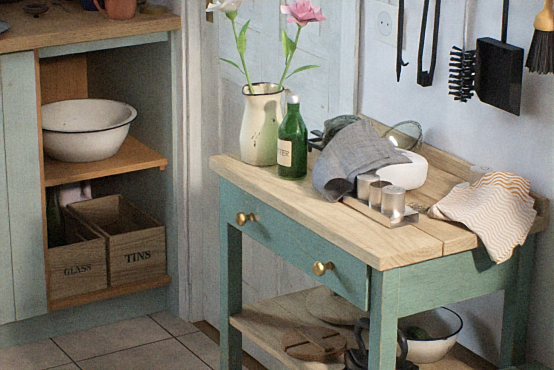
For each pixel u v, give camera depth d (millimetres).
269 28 3311
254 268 3600
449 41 2666
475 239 2416
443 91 2711
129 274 3849
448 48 2672
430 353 2652
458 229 2432
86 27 3477
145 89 3834
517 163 2552
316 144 2790
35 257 3623
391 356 2410
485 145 2625
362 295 2395
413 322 2782
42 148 3561
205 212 3775
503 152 2582
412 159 2570
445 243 2381
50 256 3698
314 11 2653
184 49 3628
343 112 3008
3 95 3437
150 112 3831
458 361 2693
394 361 2417
